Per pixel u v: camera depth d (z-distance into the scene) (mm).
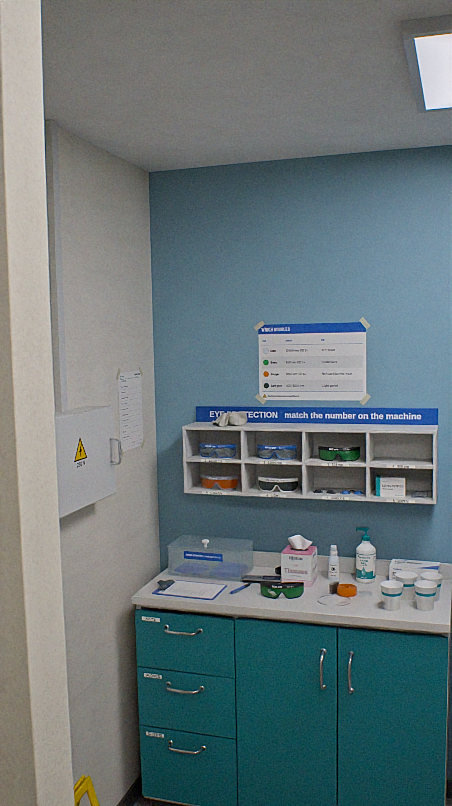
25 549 497
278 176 2847
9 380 485
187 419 3054
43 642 516
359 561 2752
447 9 1522
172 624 2645
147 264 3005
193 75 1899
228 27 1603
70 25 1569
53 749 528
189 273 2993
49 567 522
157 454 3110
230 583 2789
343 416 2842
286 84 1983
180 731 2679
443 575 2766
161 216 3007
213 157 2784
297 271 2859
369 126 2401
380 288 2770
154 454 3089
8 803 522
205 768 2660
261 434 2955
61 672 537
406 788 2439
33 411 503
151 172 3002
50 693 524
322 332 2851
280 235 2866
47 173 2261
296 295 2869
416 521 2809
